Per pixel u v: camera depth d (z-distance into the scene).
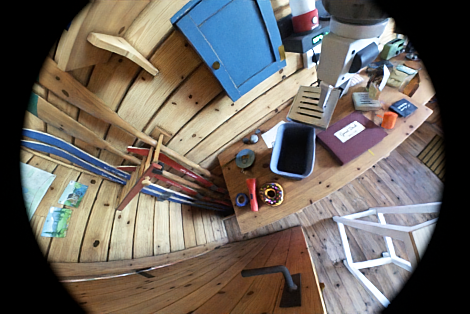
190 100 0.415
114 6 0.086
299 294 0.132
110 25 0.116
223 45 0.244
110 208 0.489
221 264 0.466
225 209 1.416
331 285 0.536
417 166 0.451
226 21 0.197
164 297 0.198
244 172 0.548
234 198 0.516
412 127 0.191
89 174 0.460
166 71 0.304
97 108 0.260
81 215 0.338
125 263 0.387
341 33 0.072
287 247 0.442
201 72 0.346
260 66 0.315
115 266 0.340
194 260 0.643
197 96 0.412
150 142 0.430
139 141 0.469
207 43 0.225
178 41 0.248
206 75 0.359
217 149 0.720
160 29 0.207
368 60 0.078
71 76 0.163
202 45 0.226
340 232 0.627
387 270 0.355
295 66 0.406
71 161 0.352
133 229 0.543
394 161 0.599
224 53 0.261
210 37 0.220
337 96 0.177
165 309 0.147
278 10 0.235
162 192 0.724
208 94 0.419
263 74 0.334
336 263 0.601
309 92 0.232
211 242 1.003
